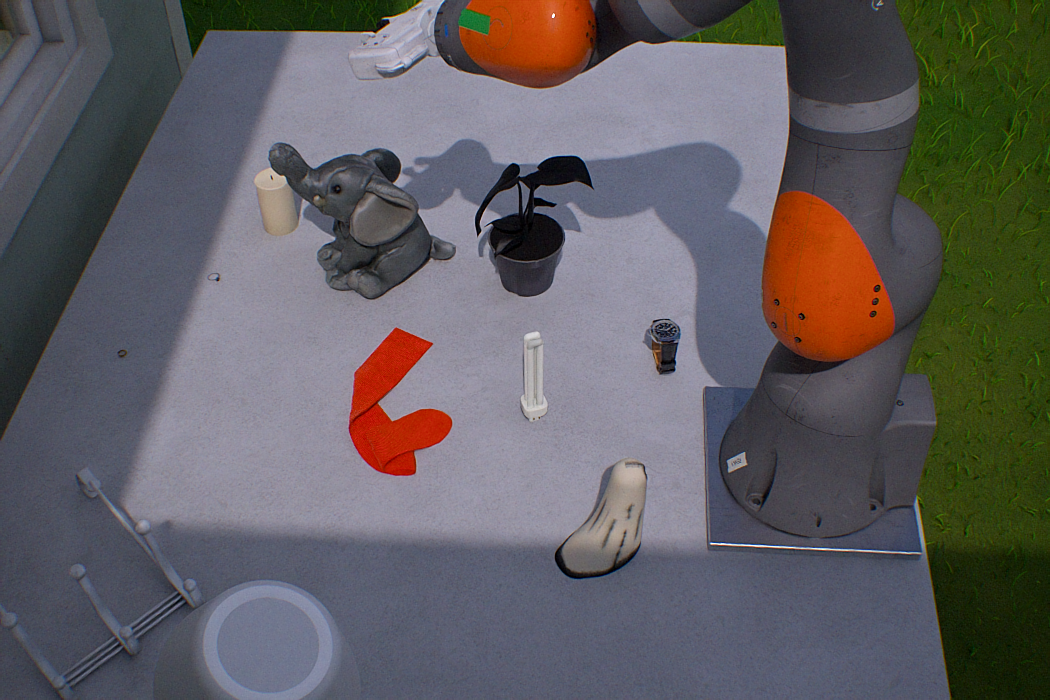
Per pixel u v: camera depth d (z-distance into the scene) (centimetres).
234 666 101.9
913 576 148.5
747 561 151.0
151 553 151.1
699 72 231.1
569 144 214.9
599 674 140.2
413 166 211.2
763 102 223.5
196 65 237.3
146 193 207.8
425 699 138.3
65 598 148.8
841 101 115.8
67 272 223.6
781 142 214.3
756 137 215.5
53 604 148.1
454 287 188.6
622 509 145.5
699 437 165.8
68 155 221.8
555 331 181.1
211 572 151.4
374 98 226.8
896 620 144.0
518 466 162.9
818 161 120.8
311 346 180.0
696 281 188.4
